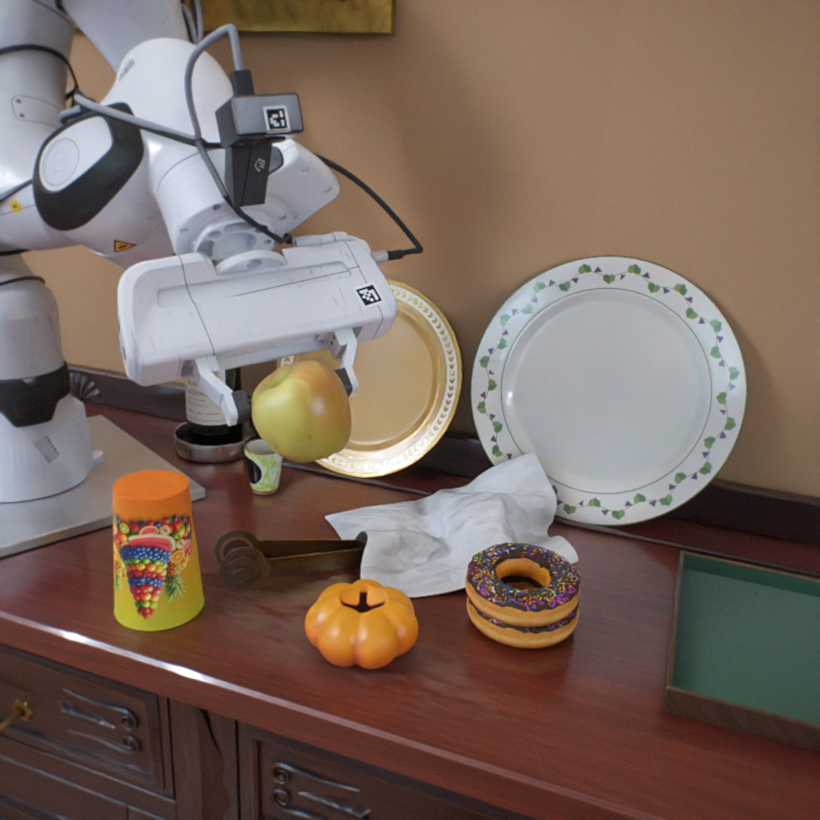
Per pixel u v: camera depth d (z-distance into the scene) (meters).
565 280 0.945
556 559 0.728
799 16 0.795
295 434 0.516
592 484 0.950
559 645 0.716
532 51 0.892
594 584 0.816
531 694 0.652
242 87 0.476
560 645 0.716
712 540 0.919
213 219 0.566
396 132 0.975
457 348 1.001
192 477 1.009
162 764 0.749
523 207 0.949
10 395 0.863
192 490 0.942
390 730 0.605
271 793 0.703
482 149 0.945
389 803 0.662
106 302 1.214
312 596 0.770
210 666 0.665
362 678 0.660
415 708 0.629
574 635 0.731
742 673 0.683
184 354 0.524
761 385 0.915
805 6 0.791
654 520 0.959
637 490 0.928
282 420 0.513
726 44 0.825
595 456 0.952
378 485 1.008
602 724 0.623
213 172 0.552
